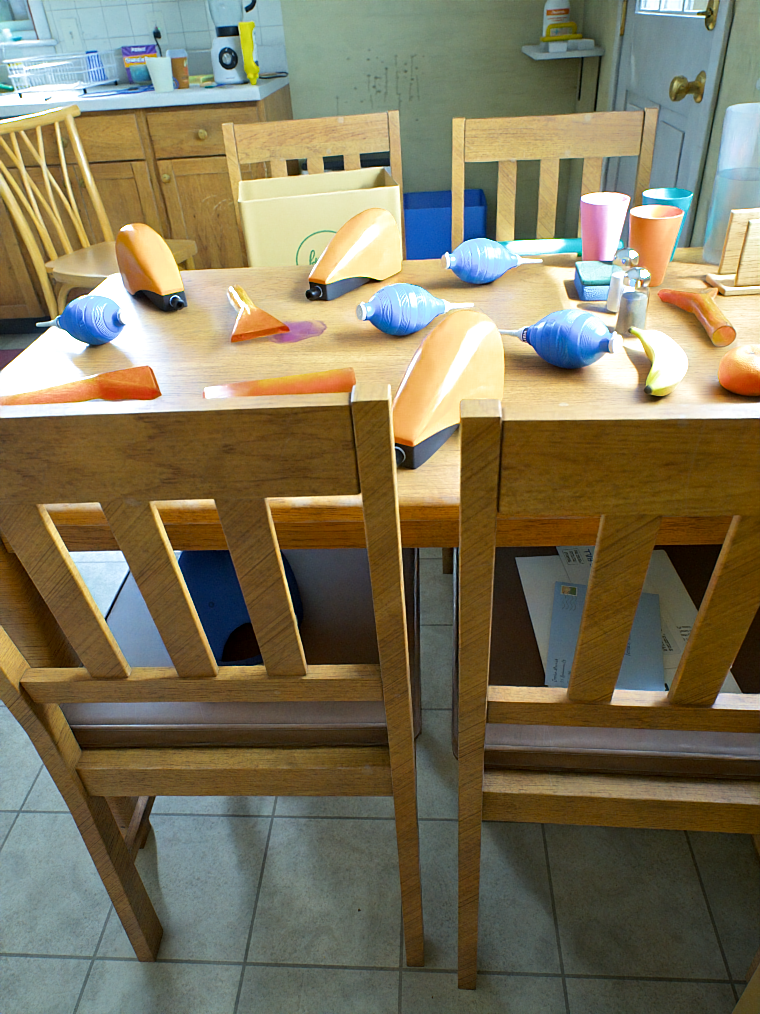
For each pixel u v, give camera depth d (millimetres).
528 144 1517
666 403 786
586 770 776
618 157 2352
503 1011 966
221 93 2506
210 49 2981
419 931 967
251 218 1431
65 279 2365
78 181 2747
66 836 1214
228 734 818
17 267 2951
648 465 456
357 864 1143
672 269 1149
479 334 745
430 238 3010
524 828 1175
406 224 2984
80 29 2966
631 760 757
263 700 725
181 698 728
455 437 754
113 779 834
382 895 1101
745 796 746
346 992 996
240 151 1704
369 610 954
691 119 1678
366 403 467
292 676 700
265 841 1185
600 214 1114
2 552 801
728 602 545
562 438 447
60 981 1030
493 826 1181
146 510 550
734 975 984
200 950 1053
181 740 828
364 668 702
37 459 512
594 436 444
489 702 663
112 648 678
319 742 821
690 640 587
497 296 1097
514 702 659
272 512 682
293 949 1046
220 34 2588
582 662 614
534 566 1000
